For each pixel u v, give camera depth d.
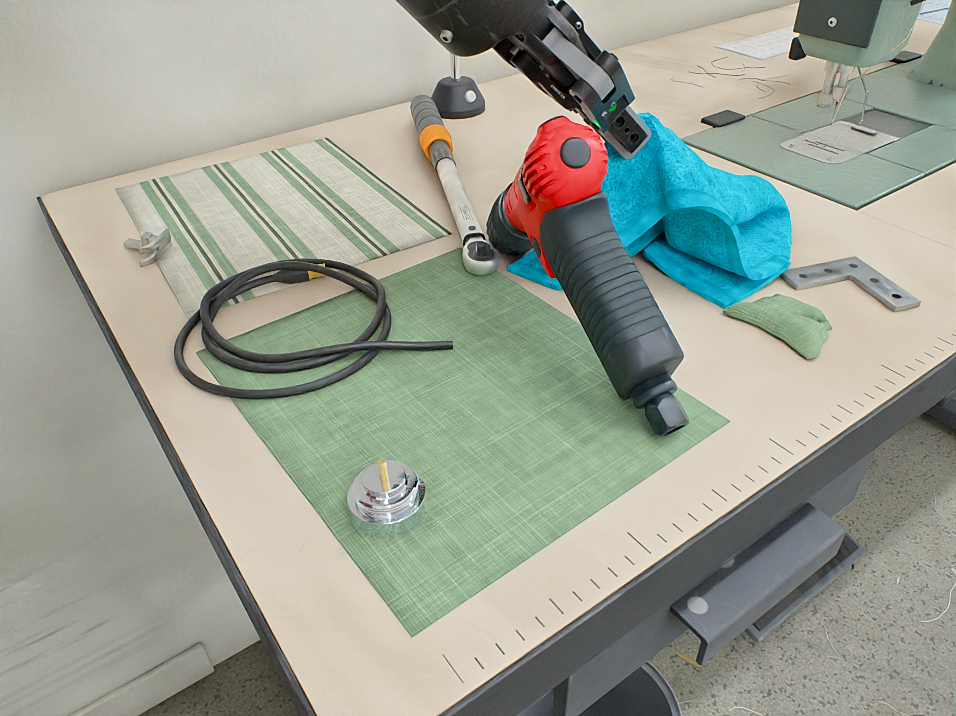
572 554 0.318
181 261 0.529
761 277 0.467
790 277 0.483
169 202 0.608
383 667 0.280
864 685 1.040
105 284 0.509
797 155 0.646
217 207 0.598
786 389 0.401
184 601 0.989
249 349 0.442
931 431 1.438
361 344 0.425
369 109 0.786
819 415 0.383
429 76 0.809
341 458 0.367
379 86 0.780
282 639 0.290
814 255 0.512
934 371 0.410
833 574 1.075
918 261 0.502
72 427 0.769
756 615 0.399
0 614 0.831
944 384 0.433
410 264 0.518
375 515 0.325
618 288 0.359
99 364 0.752
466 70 0.833
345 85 0.757
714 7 1.016
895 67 0.833
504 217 0.450
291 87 0.725
